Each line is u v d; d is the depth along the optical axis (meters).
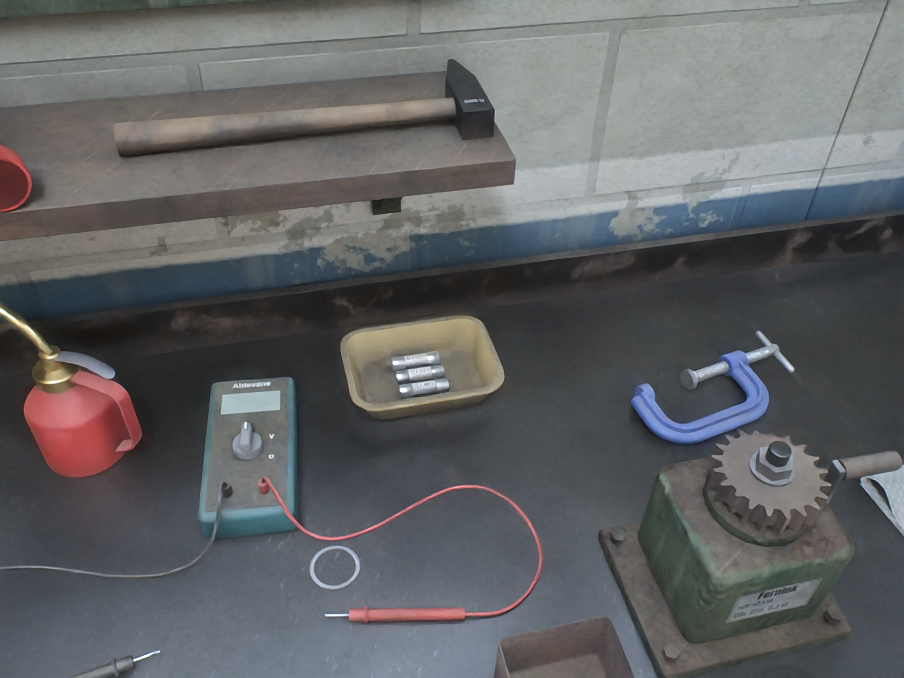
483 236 0.942
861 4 0.856
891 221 1.053
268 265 0.899
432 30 0.766
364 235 0.902
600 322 0.974
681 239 0.996
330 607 0.700
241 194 0.641
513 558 0.739
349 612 0.685
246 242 0.872
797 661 0.676
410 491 0.789
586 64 0.827
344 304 0.932
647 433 0.850
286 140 0.690
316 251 0.901
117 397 0.738
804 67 0.891
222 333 0.918
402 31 0.760
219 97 0.741
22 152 0.665
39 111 0.714
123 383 0.882
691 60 0.852
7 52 0.692
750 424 0.863
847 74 0.911
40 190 0.626
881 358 0.942
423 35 0.767
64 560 0.726
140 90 0.740
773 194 1.004
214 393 0.827
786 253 1.046
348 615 0.687
